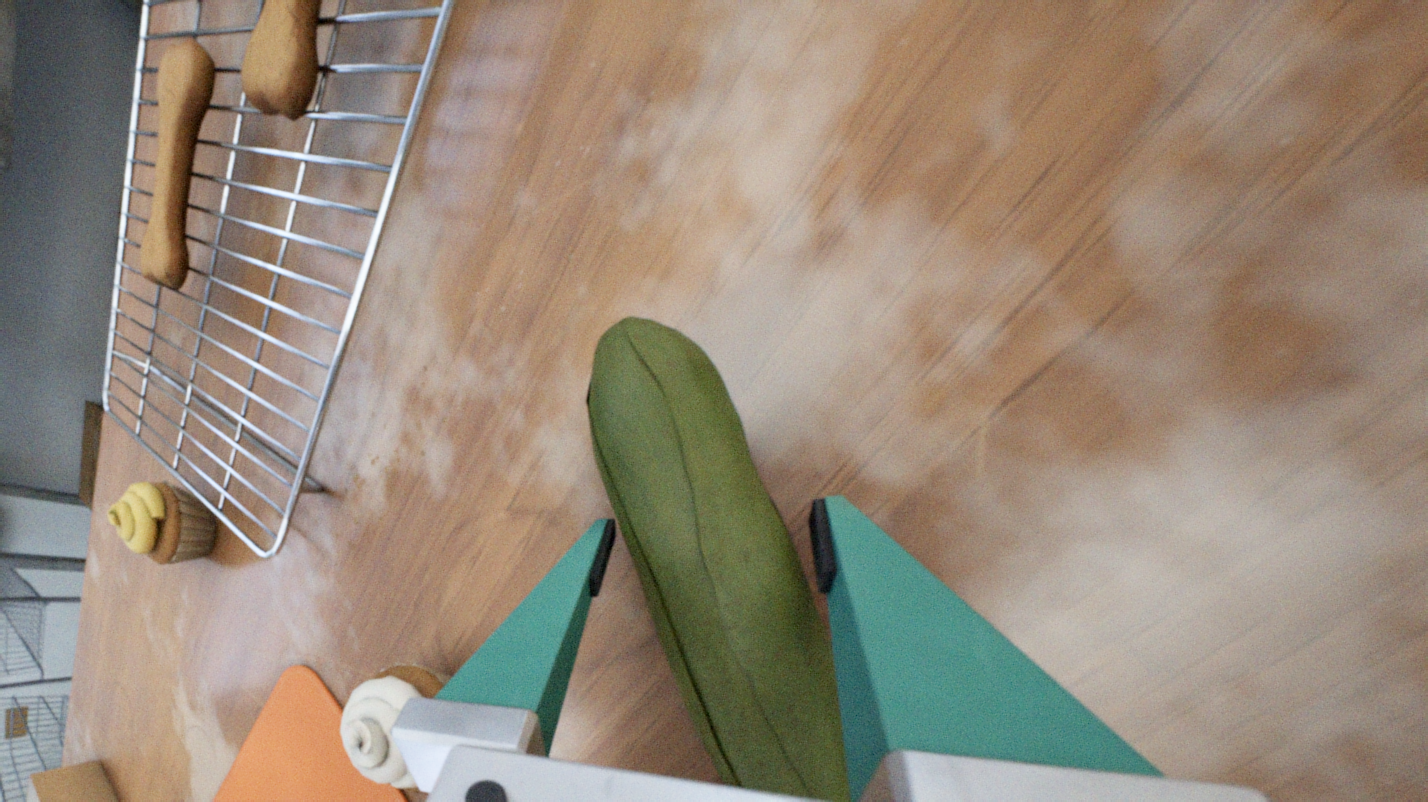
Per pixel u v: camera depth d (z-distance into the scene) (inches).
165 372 13.86
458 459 7.90
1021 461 4.22
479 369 7.47
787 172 4.97
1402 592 3.26
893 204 4.53
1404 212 3.12
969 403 4.37
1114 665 4.03
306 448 8.65
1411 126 3.07
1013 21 3.98
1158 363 3.74
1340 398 3.31
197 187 11.76
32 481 79.33
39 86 55.01
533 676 3.97
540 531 7.14
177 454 11.91
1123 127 3.72
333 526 10.03
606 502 6.49
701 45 5.29
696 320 5.61
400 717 3.97
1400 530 3.24
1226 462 3.61
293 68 7.20
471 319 7.46
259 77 7.60
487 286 7.23
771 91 4.97
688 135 5.46
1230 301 3.53
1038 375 4.11
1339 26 3.18
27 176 58.64
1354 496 3.32
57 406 74.99
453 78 7.19
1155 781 2.08
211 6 10.62
